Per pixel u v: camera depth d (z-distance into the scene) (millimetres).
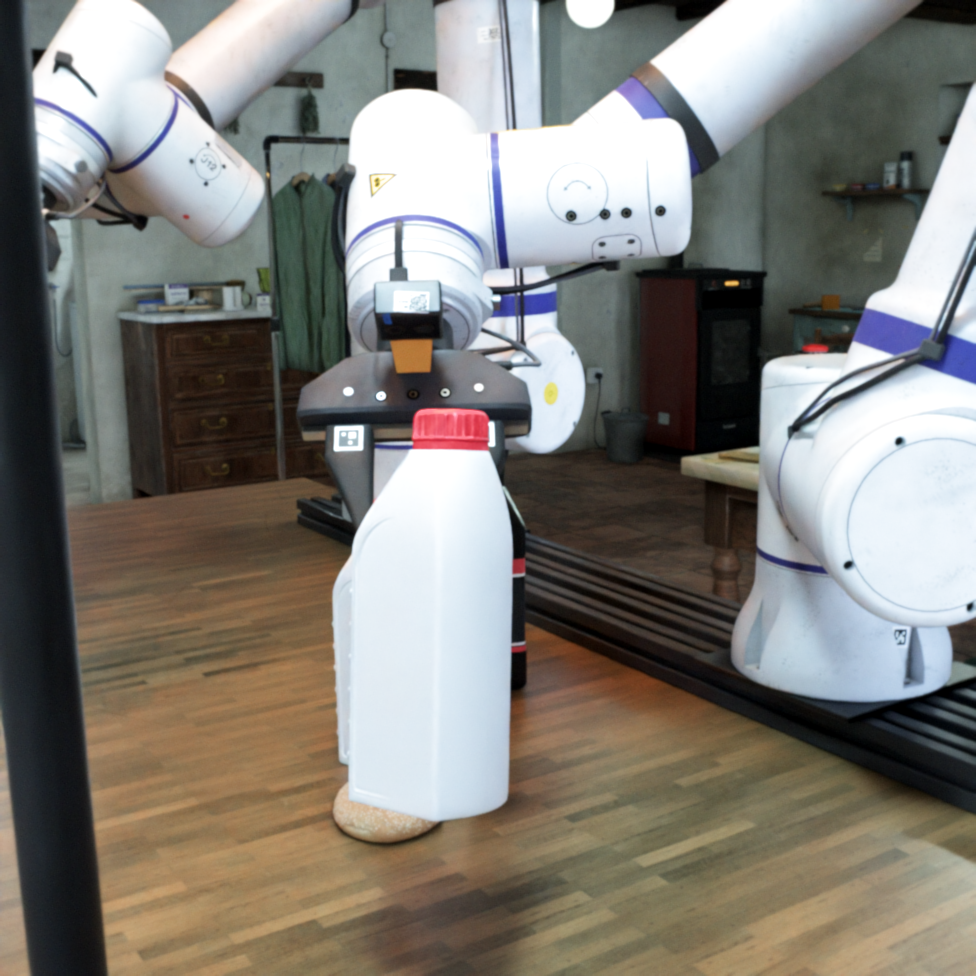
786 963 786
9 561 271
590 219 899
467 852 936
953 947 799
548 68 6684
